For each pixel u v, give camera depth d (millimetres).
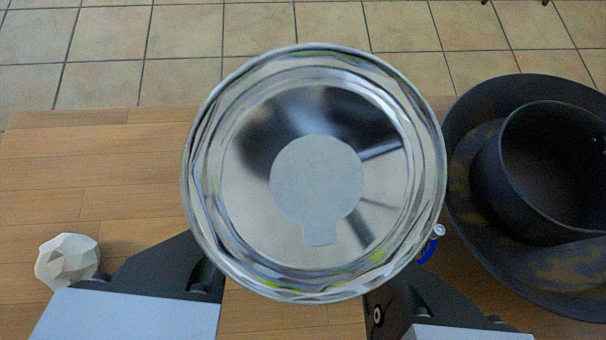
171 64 1600
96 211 386
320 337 344
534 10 1859
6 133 420
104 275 102
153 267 111
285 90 98
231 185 102
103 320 89
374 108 101
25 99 1490
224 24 1716
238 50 1651
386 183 106
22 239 369
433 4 1840
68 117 433
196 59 1618
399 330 116
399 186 107
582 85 426
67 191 394
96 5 1732
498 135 358
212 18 1728
